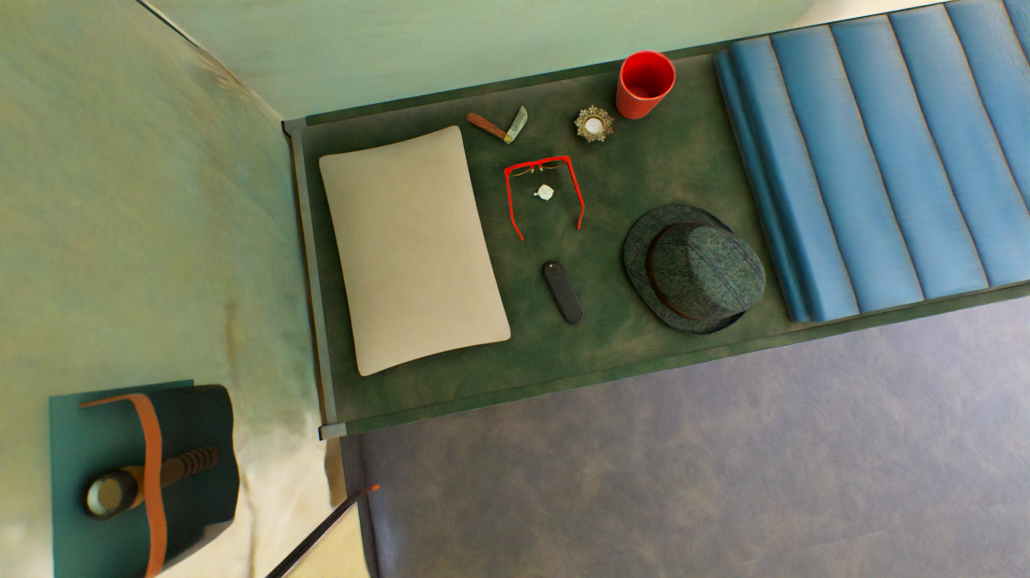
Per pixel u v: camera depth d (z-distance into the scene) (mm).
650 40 1004
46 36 490
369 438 1161
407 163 749
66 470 418
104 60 570
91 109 529
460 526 1126
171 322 593
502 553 1116
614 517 1130
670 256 724
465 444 1159
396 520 1128
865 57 823
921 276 755
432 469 1148
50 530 400
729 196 835
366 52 857
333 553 883
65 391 437
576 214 829
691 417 1171
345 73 918
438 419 1169
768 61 821
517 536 1122
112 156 545
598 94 865
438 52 890
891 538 1123
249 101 925
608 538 1122
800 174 785
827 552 1118
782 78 815
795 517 1131
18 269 417
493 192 835
